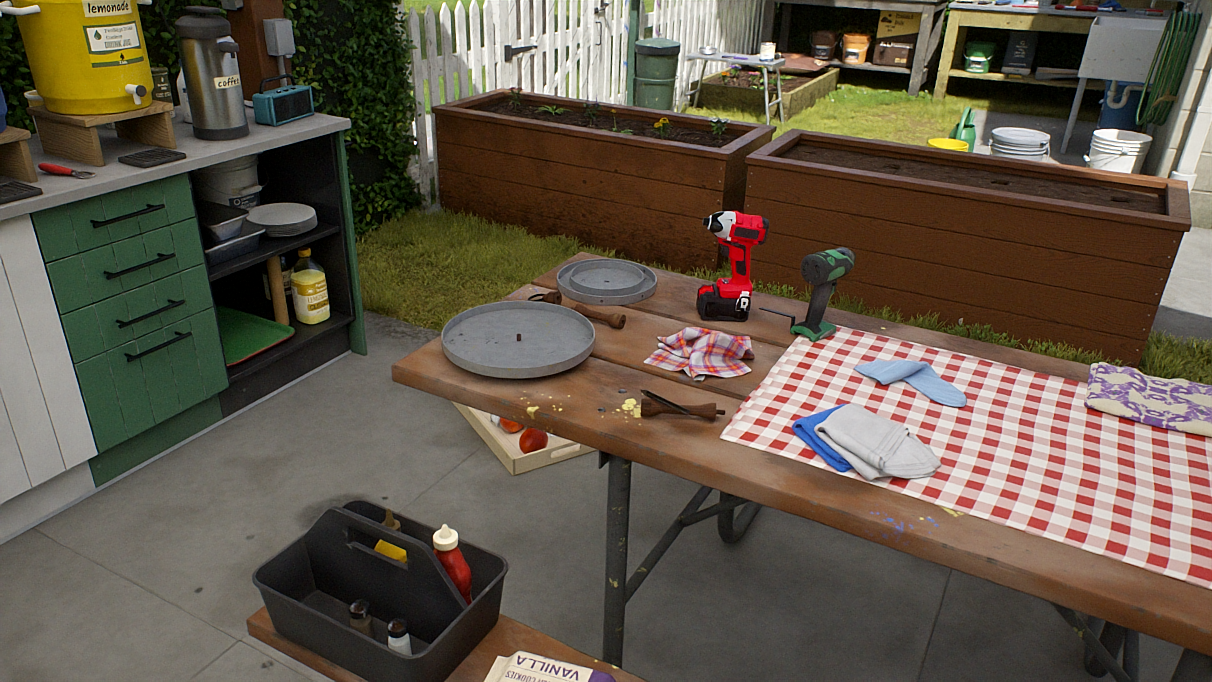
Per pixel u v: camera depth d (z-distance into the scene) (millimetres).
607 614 1712
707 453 1447
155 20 3278
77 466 2493
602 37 5966
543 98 4796
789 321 1907
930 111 7340
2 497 2263
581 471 2700
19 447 2269
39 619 2121
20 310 2187
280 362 3062
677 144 3929
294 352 3109
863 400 1608
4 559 2305
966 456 1453
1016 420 1558
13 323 2180
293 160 3088
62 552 2332
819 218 3723
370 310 3722
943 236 3501
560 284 2011
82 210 2260
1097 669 1938
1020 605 2230
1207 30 4534
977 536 1273
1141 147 5085
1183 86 4918
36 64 2288
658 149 3958
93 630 2092
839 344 1806
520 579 2270
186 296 2590
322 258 3212
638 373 1685
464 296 3873
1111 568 1220
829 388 1644
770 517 2520
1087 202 3473
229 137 2645
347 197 3061
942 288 3583
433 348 1759
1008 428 1533
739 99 7055
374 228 4430
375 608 1511
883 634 2129
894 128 6909
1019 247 3379
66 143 2396
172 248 2511
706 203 3956
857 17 8304
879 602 2226
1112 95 6217
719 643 2091
